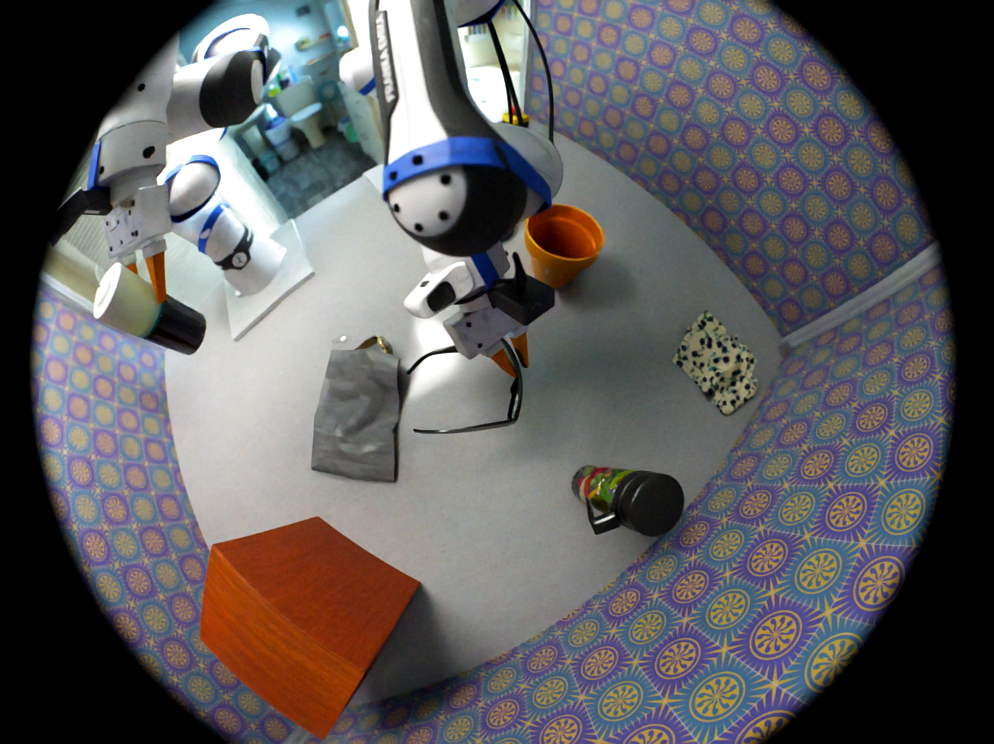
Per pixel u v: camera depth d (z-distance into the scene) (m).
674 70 0.316
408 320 0.530
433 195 0.137
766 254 0.454
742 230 0.479
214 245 0.373
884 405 0.131
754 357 0.506
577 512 0.427
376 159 1.864
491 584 0.390
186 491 0.405
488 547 0.411
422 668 0.328
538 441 0.464
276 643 0.150
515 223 0.176
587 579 0.389
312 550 0.312
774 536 0.199
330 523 0.416
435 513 0.428
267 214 1.361
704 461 0.443
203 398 0.481
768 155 0.298
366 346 0.501
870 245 0.184
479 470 0.450
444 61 0.095
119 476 0.217
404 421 0.474
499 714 0.194
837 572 0.083
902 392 0.102
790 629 0.084
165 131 0.078
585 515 0.425
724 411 0.467
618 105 0.509
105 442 0.208
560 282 0.517
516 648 0.342
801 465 0.240
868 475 0.114
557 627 0.347
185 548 0.303
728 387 0.484
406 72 0.102
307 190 1.983
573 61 0.477
